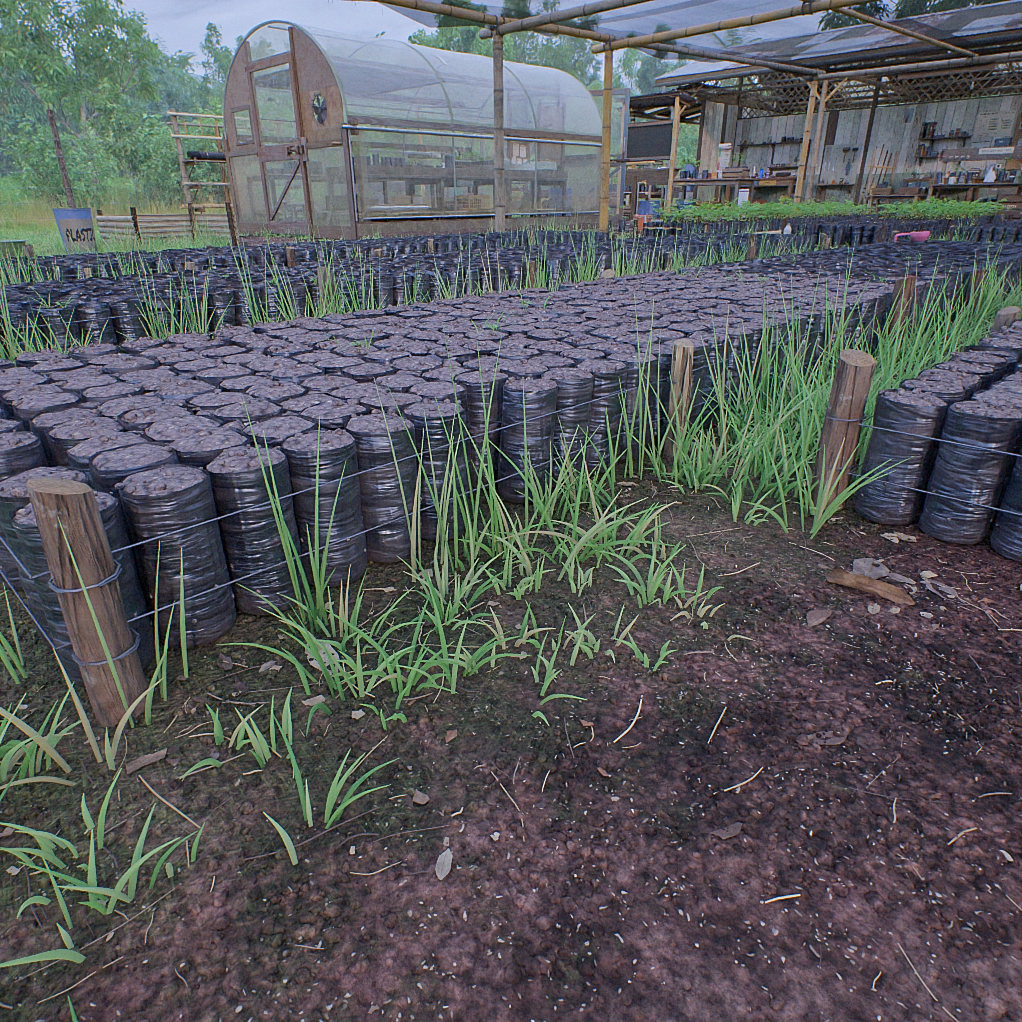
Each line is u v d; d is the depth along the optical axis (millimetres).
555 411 1075
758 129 16842
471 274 2856
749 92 16762
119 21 22088
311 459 787
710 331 1467
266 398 992
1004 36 8035
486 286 2934
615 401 1168
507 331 1475
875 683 686
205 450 794
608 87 7598
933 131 14358
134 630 652
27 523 615
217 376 1138
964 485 923
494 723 638
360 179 8313
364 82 9382
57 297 2145
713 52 8806
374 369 1149
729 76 13983
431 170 8974
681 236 5164
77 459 785
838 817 536
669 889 483
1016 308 1641
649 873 496
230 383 1100
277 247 4384
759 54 8811
